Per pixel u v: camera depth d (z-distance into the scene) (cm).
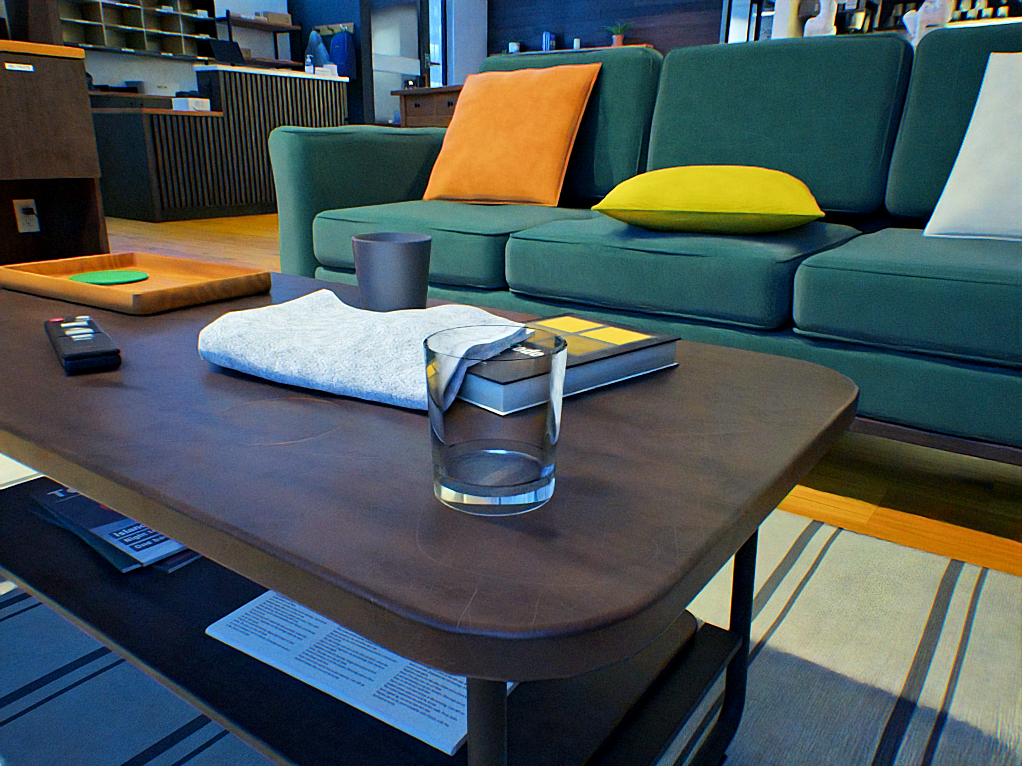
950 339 117.5
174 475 48.6
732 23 1315.1
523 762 61.0
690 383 68.4
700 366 73.6
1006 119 145.9
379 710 65.2
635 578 37.9
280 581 40.3
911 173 170.0
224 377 68.2
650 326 147.0
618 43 989.7
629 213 145.2
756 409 62.0
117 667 93.0
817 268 126.7
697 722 85.4
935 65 166.5
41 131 251.3
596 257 148.9
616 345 69.6
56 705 86.9
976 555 122.0
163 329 84.4
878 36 174.0
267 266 376.1
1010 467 155.2
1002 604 107.9
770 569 115.8
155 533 92.2
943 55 165.5
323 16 814.6
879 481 147.7
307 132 191.7
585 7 1019.4
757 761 80.3
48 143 253.5
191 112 546.1
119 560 87.2
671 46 966.1
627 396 64.7
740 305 134.9
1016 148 141.9
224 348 67.8
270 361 65.4
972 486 146.3
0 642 97.4
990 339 114.4
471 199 211.4
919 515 134.6
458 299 173.2
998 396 116.8
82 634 99.0
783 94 183.4
